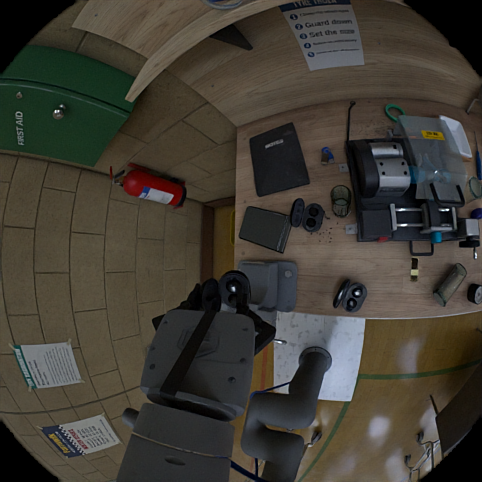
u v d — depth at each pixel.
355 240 0.348
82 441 0.325
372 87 0.255
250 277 0.408
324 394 0.476
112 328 0.858
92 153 0.403
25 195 0.413
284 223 0.428
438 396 0.394
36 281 0.486
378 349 0.864
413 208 0.224
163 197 0.935
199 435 0.064
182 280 1.390
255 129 0.503
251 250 0.494
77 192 0.695
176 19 0.125
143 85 0.191
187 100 0.417
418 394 0.547
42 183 0.496
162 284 1.224
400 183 0.206
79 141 0.321
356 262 0.344
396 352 0.779
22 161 0.347
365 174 0.229
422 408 0.455
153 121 0.493
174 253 1.329
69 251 0.675
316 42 0.179
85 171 0.718
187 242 1.447
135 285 1.036
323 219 0.391
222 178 1.058
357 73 0.230
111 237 0.902
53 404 0.326
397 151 0.217
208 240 1.638
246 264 0.422
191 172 0.959
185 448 0.053
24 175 0.383
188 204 1.455
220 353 0.132
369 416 0.746
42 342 0.443
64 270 0.641
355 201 0.322
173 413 0.073
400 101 0.242
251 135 0.511
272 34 0.180
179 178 1.034
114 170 0.815
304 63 0.251
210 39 0.196
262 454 0.209
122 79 0.249
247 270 0.415
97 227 0.822
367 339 0.925
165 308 1.231
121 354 0.874
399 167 0.198
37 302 0.476
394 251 0.295
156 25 0.127
